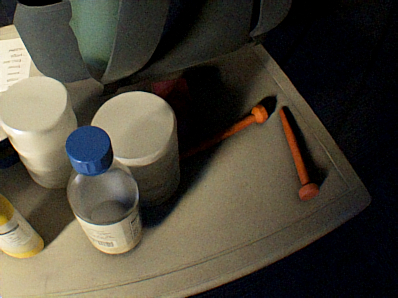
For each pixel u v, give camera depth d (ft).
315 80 4.931
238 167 1.401
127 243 1.011
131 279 1.043
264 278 2.739
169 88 1.583
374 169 3.511
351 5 6.502
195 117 1.444
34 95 1.820
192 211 1.258
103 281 1.035
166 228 1.207
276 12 1.481
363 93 4.579
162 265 1.080
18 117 1.699
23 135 1.607
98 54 1.574
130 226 0.934
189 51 1.652
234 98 1.721
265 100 1.690
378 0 6.625
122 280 1.038
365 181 3.410
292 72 5.118
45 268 1.074
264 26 1.563
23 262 1.088
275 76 1.817
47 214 1.271
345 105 4.454
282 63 5.298
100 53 1.566
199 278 1.021
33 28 1.553
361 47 5.424
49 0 1.794
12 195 1.339
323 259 2.752
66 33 1.600
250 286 2.695
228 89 1.774
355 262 2.597
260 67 1.883
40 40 1.596
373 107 4.328
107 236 0.921
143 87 1.829
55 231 1.208
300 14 6.328
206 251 1.110
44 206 1.301
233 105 1.685
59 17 1.538
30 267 1.073
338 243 2.857
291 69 5.172
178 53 1.631
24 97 1.810
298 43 5.654
